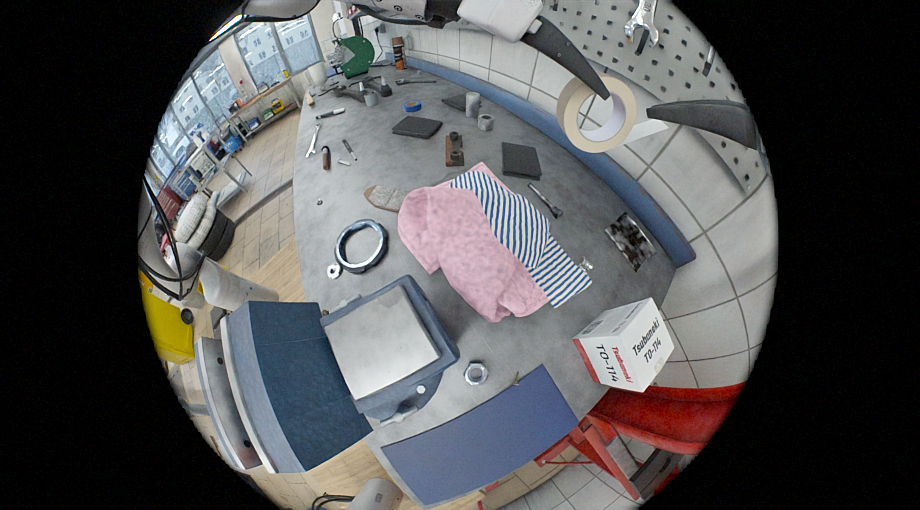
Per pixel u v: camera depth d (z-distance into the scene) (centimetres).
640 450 33.5
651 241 30.8
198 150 79.3
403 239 29.7
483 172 34.9
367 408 10.5
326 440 6.8
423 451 15.8
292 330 10.7
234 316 8.0
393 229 31.4
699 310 24.1
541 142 44.6
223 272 23.0
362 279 27.2
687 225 24.3
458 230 28.0
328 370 11.1
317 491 37.8
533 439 16.3
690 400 10.8
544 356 22.2
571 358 21.7
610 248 30.0
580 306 25.3
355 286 26.7
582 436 58.7
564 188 36.6
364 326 13.0
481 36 43.2
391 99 58.6
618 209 34.6
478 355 22.6
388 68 87.7
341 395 10.4
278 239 129.1
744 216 10.2
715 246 18.5
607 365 16.5
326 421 7.8
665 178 25.8
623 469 13.4
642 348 13.4
